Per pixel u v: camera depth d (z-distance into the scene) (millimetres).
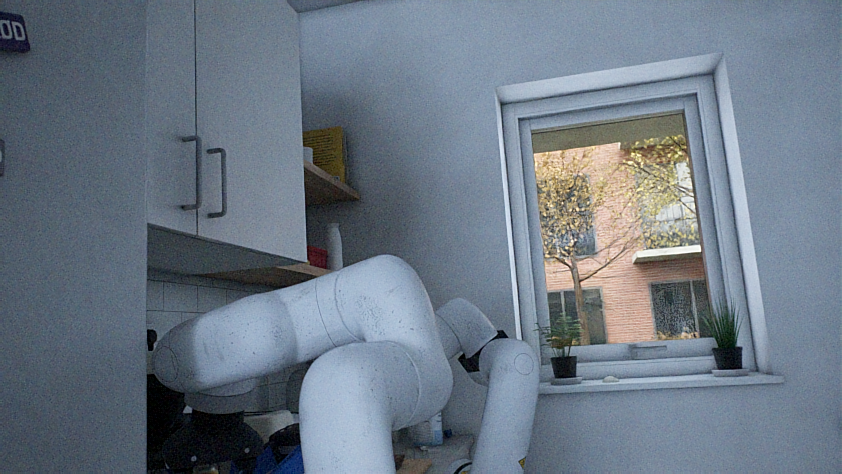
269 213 1485
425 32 2512
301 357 656
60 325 470
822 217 2084
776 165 2140
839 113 2117
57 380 463
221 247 1329
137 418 540
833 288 2047
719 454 2057
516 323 2297
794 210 2107
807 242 2084
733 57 2222
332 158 2440
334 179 2222
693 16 2275
